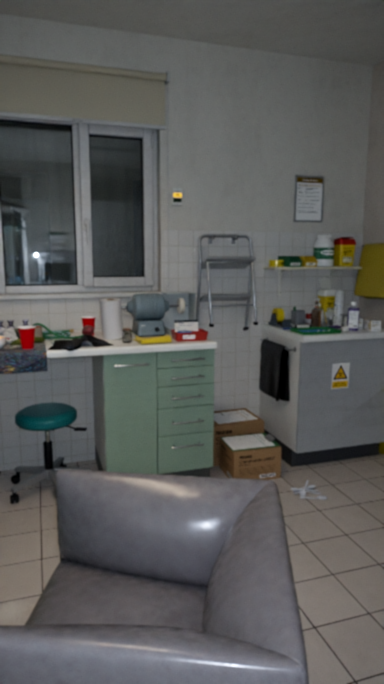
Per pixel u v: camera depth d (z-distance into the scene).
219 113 3.191
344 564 2.189
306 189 3.457
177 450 2.836
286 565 1.042
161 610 1.216
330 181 3.513
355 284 3.709
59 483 1.484
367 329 3.217
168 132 3.062
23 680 0.832
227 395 3.534
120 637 0.842
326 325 3.449
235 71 3.178
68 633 0.853
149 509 1.385
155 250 3.278
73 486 1.464
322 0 2.582
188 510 1.369
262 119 3.285
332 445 3.200
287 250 3.491
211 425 2.876
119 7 2.659
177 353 2.738
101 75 2.927
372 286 3.421
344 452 3.313
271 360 3.246
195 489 1.412
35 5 2.639
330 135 3.454
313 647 1.723
